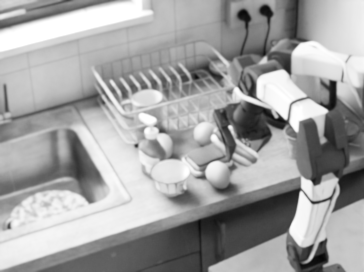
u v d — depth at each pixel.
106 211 2.142
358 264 2.088
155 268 2.281
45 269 2.093
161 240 2.231
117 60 2.452
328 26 2.519
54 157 2.452
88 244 2.062
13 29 2.351
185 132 2.406
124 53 2.495
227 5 2.556
